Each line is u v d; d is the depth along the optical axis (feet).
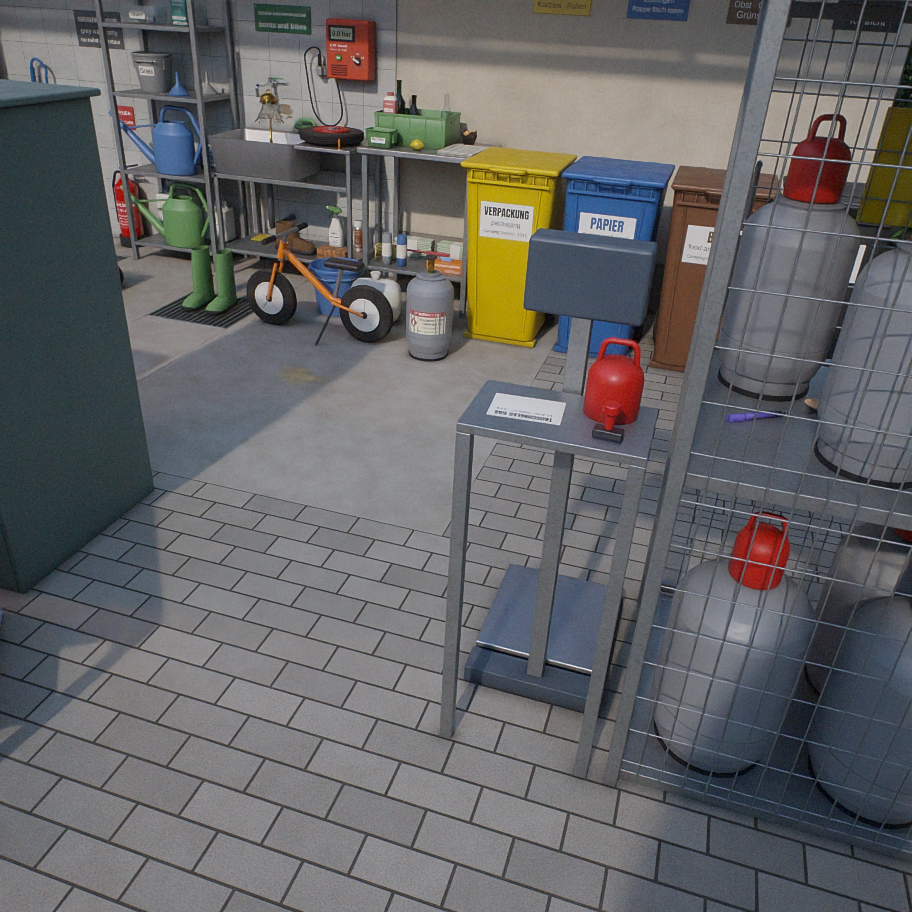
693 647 5.266
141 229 17.834
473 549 8.579
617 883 5.372
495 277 13.229
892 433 4.222
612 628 5.338
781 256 5.199
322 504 9.202
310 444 10.415
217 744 6.210
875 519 4.525
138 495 9.023
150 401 11.281
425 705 6.650
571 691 6.640
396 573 8.160
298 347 13.251
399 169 15.546
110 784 5.856
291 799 5.817
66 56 16.798
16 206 6.673
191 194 16.968
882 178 5.778
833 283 5.242
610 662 7.188
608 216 12.160
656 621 7.551
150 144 17.145
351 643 7.247
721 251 4.022
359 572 8.146
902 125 5.593
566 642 7.076
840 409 4.657
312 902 5.164
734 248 3.996
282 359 12.787
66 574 7.907
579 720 6.586
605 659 5.480
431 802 5.849
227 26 15.308
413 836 5.604
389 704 6.642
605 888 5.337
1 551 7.407
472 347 13.603
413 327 12.733
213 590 7.798
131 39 16.181
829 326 5.438
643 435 4.933
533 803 5.881
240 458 10.022
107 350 8.073
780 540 5.341
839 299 5.362
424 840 5.581
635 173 12.144
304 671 6.921
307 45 15.154
